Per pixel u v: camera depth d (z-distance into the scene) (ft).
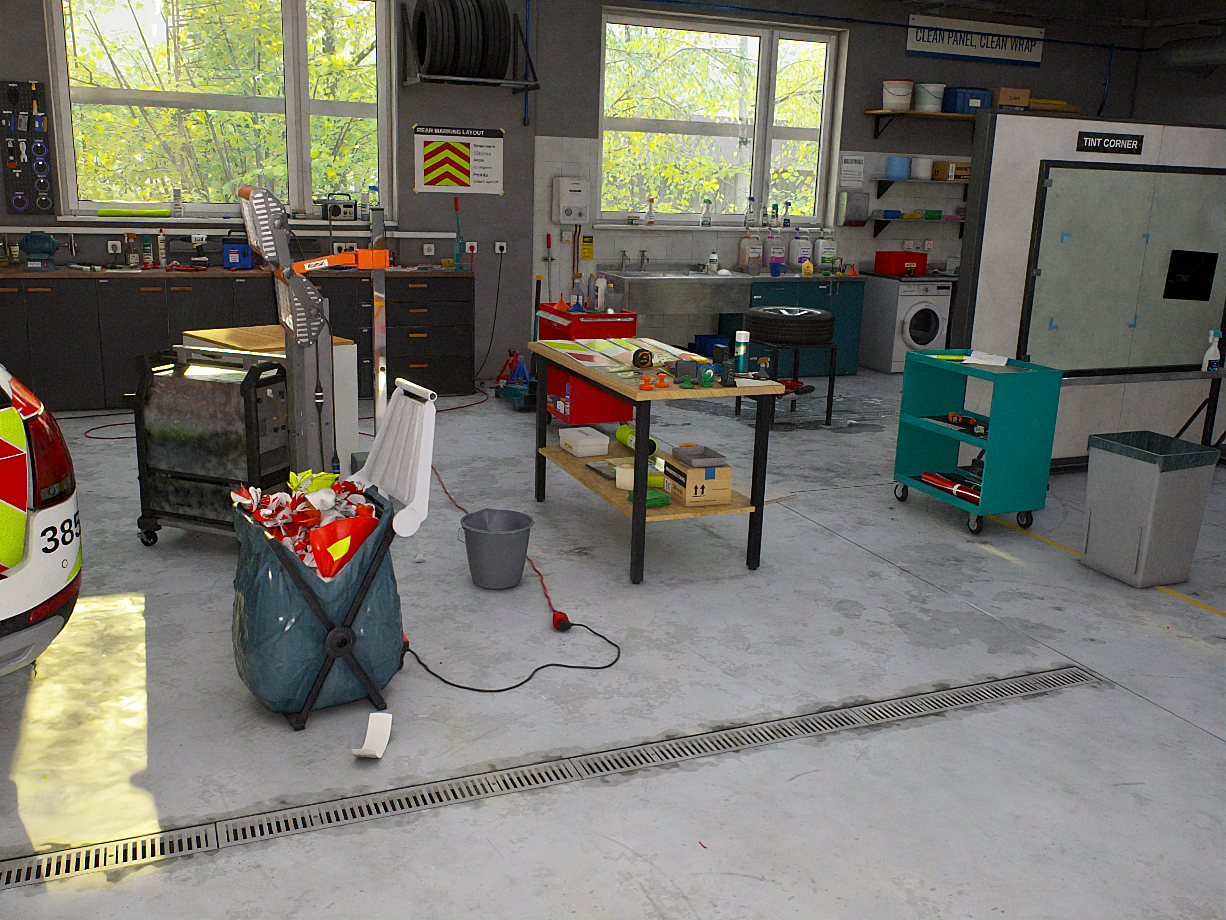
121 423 23.813
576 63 29.544
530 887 8.846
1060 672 13.164
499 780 10.393
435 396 11.438
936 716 11.942
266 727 11.218
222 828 9.493
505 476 20.800
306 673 11.201
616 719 11.633
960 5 32.521
